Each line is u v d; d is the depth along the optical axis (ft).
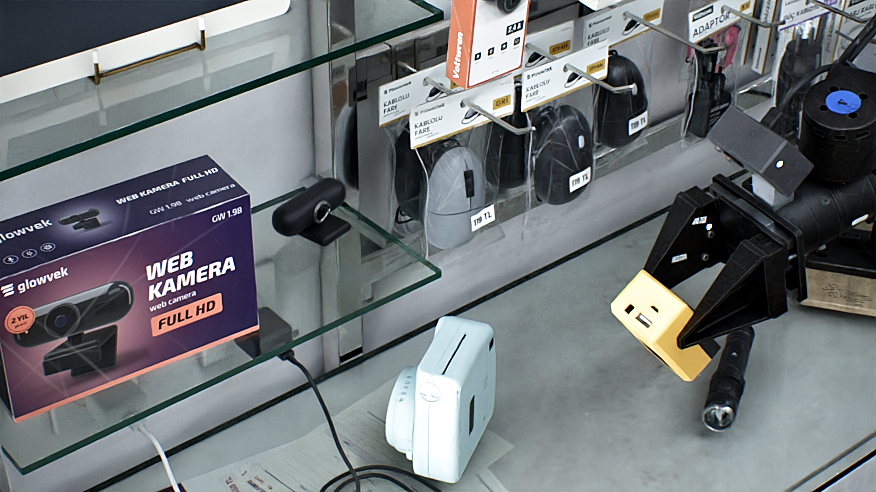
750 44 5.568
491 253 5.401
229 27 3.739
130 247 3.736
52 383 3.792
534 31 5.054
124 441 4.686
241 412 4.953
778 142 3.834
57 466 4.560
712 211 4.118
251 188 4.573
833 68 4.040
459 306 5.415
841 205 4.067
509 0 4.087
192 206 3.819
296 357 5.004
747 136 3.904
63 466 4.575
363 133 4.764
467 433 4.479
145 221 3.766
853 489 4.654
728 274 3.937
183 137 4.332
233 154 4.473
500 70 4.214
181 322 3.931
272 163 4.582
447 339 4.449
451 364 4.354
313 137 4.641
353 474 4.478
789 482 4.548
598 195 5.644
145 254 3.771
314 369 5.083
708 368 4.991
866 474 4.667
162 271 3.823
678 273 4.166
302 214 4.372
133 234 3.724
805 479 4.575
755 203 4.035
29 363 3.727
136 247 3.746
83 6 3.545
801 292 4.029
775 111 3.961
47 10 3.501
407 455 4.477
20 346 3.689
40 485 4.550
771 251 3.900
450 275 5.313
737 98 5.804
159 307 3.869
